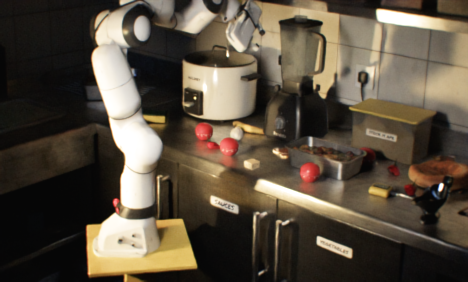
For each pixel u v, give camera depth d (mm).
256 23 2678
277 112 2805
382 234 2208
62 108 3170
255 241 2483
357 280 2311
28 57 3519
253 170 2549
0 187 2728
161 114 3007
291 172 2540
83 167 3094
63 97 3327
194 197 2722
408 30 2785
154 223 2414
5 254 2941
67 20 3652
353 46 2956
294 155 2566
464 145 2712
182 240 2488
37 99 3287
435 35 2718
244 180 2531
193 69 2991
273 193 2457
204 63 2981
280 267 2450
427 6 2515
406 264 2192
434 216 2187
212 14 2507
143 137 2240
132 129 2292
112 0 3848
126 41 2194
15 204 3196
